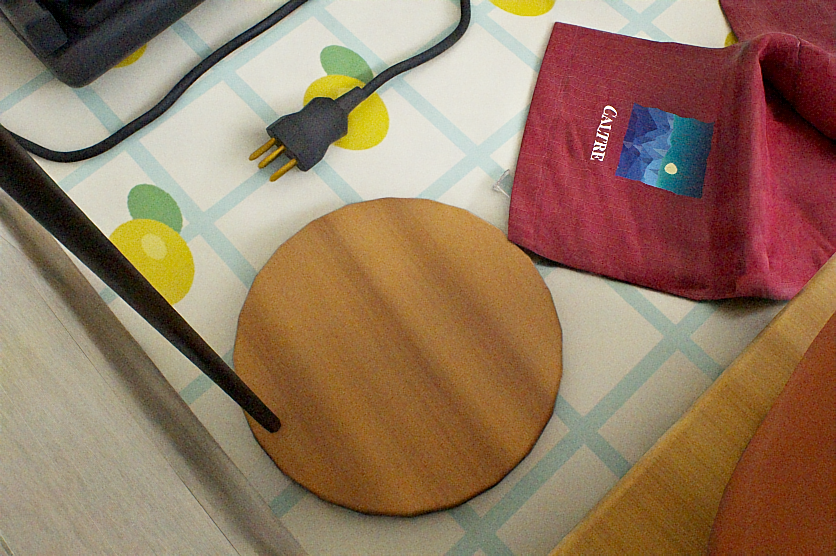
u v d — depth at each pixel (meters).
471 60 0.457
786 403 0.165
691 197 0.417
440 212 0.405
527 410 0.364
